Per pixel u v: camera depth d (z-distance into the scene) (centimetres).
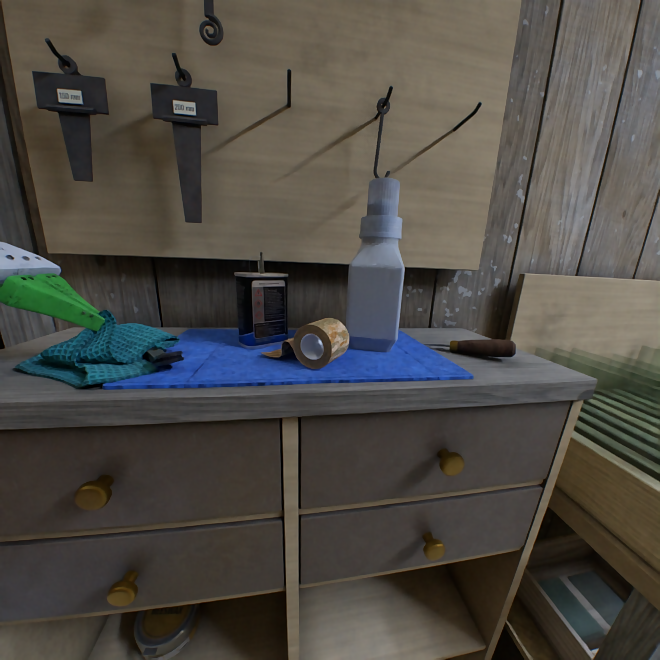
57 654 40.5
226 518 32.2
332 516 34.4
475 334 56.4
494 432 35.1
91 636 48.1
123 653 47.8
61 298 28.9
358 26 41.8
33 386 26.0
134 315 52.0
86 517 28.5
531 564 77.5
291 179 46.3
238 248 47.9
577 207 61.6
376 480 33.9
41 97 34.7
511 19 45.0
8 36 35.0
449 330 59.1
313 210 48.3
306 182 46.8
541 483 40.4
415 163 49.0
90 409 24.5
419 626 54.4
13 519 27.2
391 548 37.9
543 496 40.6
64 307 29.3
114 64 38.0
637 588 38.9
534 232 61.5
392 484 34.5
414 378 31.6
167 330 49.0
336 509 34.8
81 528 28.8
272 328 40.6
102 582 31.2
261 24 39.7
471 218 53.6
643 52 54.4
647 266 69.8
